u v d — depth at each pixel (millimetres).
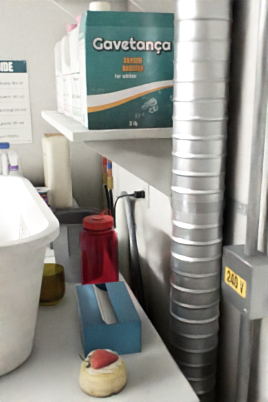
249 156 777
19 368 790
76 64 1038
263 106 676
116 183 1776
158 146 1043
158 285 1348
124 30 862
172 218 870
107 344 815
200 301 870
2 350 741
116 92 887
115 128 906
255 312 722
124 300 894
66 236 1087
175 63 786
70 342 868
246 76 765
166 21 879
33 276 732
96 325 803
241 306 742
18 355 773
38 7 1779
